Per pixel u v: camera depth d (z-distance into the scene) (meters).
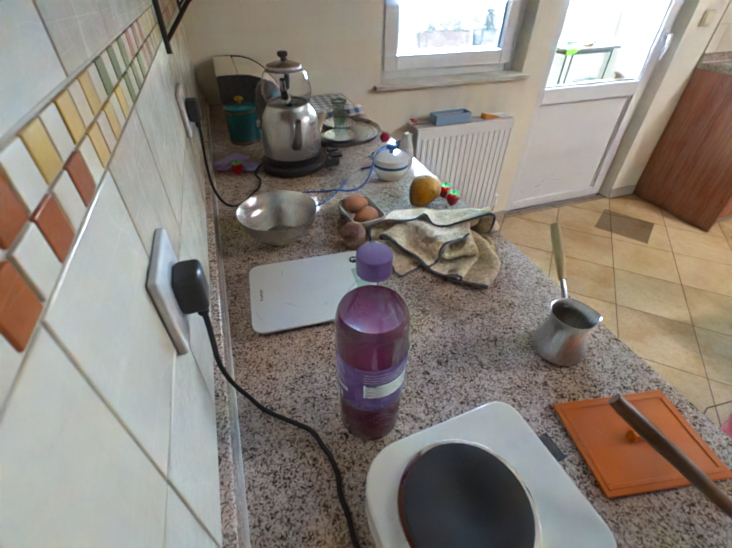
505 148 2.047
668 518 0.399
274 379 0.530
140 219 0.302
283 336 0.591
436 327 0.607
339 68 1.649
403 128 1.924
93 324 0.185
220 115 1.449
